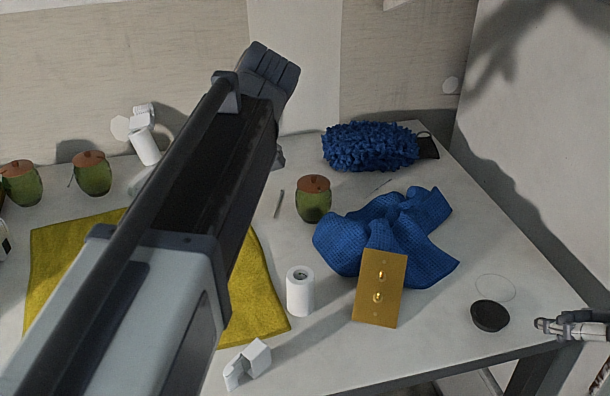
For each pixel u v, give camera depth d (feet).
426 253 2.897
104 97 3.601
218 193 1.218
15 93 3.420
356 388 2.300
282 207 3.370
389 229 2.855
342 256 2.951
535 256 2.988
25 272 2.876
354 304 2.596
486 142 3.839
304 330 2.550
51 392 0.737
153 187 1.052
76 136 3.721
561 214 3.141
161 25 3.407
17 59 3.292
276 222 3.242
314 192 3.033
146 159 3.538
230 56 3.653
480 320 2.523
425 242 2.928
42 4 2.267
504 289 2.777
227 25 3.517
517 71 3.347
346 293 2.750
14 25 3.164
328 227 2.969
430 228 3.142
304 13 3.600
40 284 2.781
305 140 4.091
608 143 2.677
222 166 1.300
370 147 3.749
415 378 2.368
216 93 1.352
